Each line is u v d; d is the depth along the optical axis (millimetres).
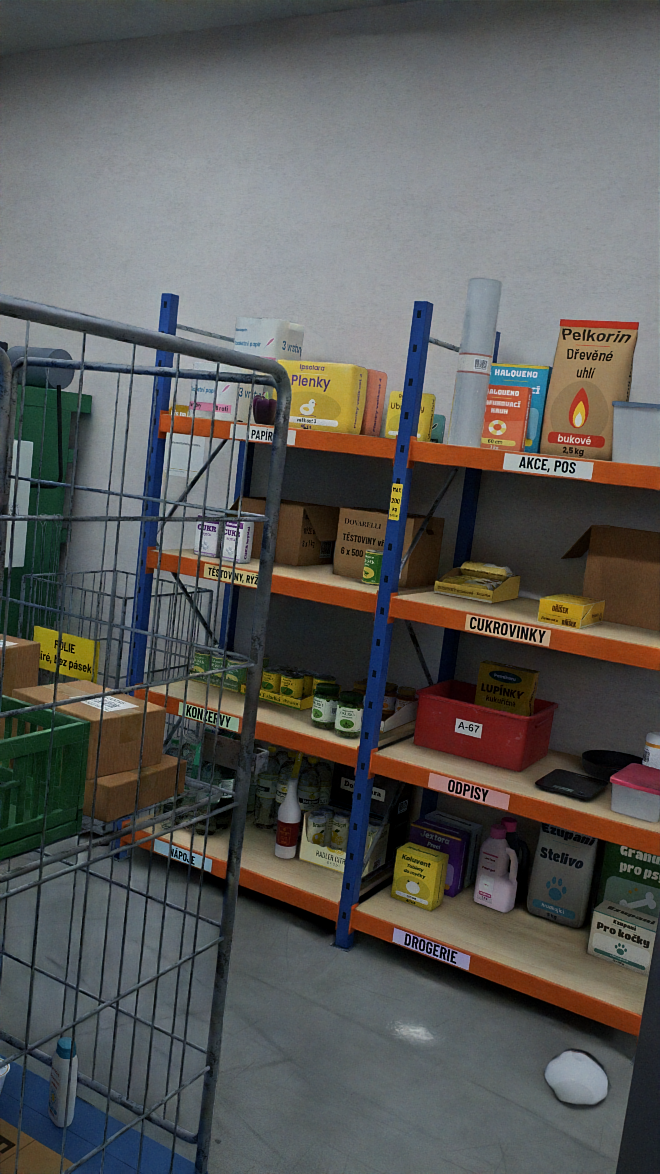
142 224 4399
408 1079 2679
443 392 3735
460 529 3640
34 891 3493
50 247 4678
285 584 3381
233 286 4178
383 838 3615
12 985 2903
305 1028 2859
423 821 3594
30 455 4088
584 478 2855
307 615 4086
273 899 3646
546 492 3560
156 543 3727
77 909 3400
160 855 3911
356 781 3283
